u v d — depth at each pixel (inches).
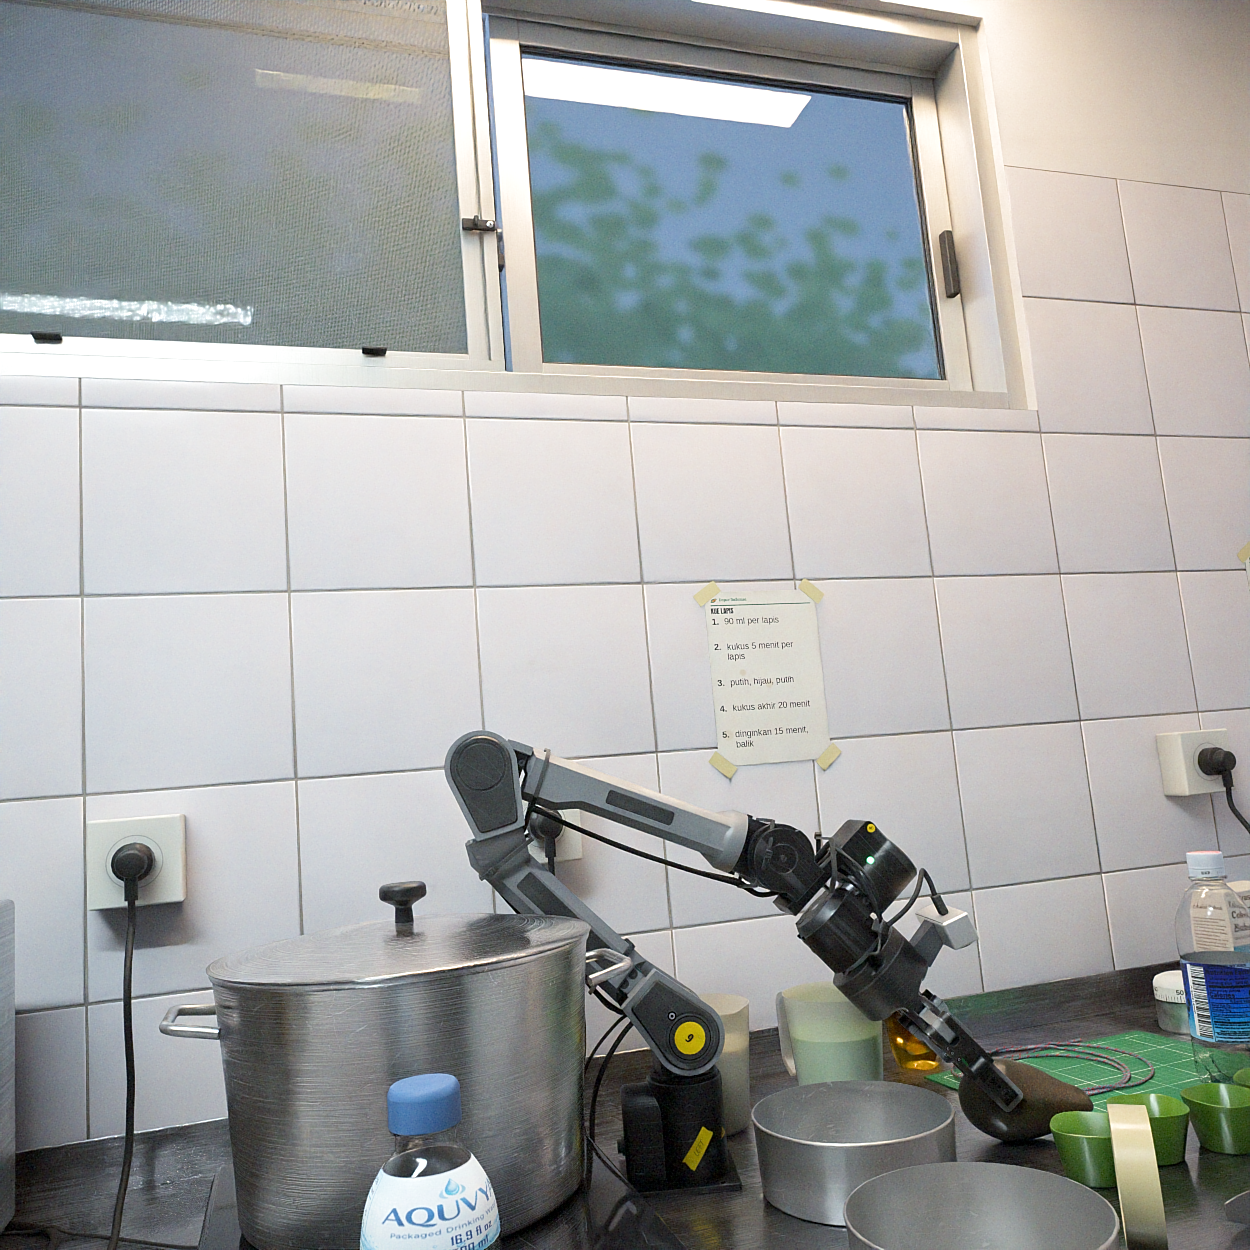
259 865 42.59
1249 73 67.19
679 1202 33.57
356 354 47.93
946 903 51.55
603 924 35.75
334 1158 24.86
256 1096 25.84
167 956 41.11
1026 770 54.08
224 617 43.65
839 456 53.63
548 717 47.07
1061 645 55.92
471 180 50.91
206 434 44.56
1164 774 56.27
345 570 45.41
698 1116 34.75
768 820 37.13
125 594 42.71
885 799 51.43
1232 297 63.52
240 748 43.06
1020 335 58.97
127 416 43.73
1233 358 62.78
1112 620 57.17
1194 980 40.03
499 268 53.26
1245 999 39.02
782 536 51.96
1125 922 54.45
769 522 51.87
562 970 27.83
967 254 61.20
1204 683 58.38
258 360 46.42
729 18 57.63
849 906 36.85
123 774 41.63
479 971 25.71
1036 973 52.44
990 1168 28.59
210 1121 39.84
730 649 50.14
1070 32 63.12
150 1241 33.52
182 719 42.57
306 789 43.57
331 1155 24.88
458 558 46.96
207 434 44.57
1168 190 63.30
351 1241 24.70
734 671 50.03
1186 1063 43.14
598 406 50.10
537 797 35.74
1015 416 57.33
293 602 44.56
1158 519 59.19
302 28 53.52
